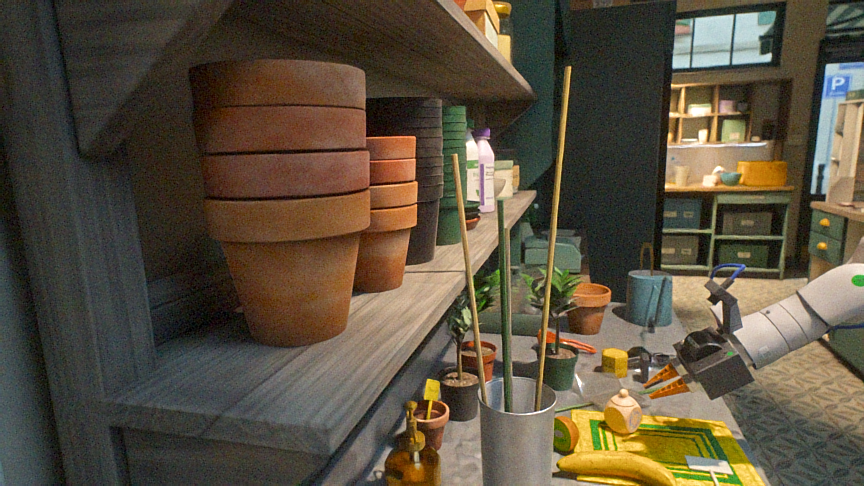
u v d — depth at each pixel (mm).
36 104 298
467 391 947
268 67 338
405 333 424
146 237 443
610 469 786
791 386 2884
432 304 500
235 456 319
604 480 786
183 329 437
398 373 1083
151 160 446
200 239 505
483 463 669
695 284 4919
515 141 1678
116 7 281
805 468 2180
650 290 1411
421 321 456
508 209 1203
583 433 912
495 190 1302
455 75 974
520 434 620
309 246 377
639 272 1515
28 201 314
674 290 4744
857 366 2903
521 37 1613
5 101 303
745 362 781
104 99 294
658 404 1014
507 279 682
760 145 5230
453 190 770
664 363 1178
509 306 686
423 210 651
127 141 422
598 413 978
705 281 5012
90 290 318
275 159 350
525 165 1684
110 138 312
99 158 321
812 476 2129
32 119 301
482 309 1080
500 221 560
